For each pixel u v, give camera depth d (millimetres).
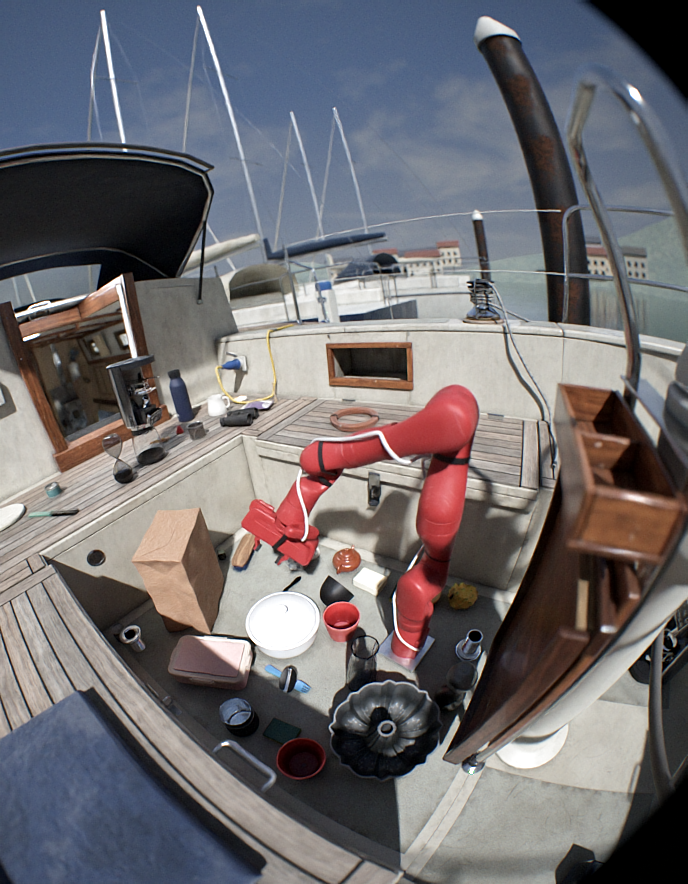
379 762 486
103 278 2347
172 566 885
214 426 1574
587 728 287
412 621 655
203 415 1770
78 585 972
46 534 962
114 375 1164
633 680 291
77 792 235
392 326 1280
